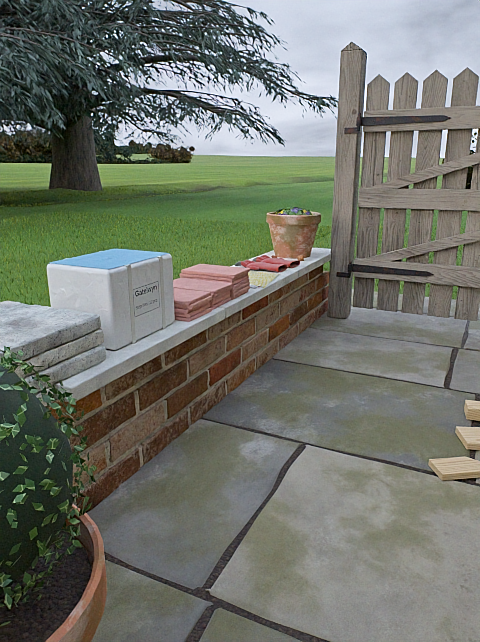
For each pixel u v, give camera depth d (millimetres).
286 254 2385
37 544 503
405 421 1554
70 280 1186
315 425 1531
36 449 500
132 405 1249
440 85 2165
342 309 2584
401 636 843
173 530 1090
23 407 500
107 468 1200
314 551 1030
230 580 958
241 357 1814
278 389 1779
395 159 2321
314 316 2559
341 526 1101
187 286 1571
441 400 1693
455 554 1021
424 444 1426
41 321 1065
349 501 1183
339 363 2014
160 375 1351
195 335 1486
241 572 977
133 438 1269
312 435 1474
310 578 962
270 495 1214
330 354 2111
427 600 913
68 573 655
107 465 1204
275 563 999
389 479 1267
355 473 1291
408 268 2394
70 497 597
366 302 2558
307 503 1176
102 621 872
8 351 564
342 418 1573
